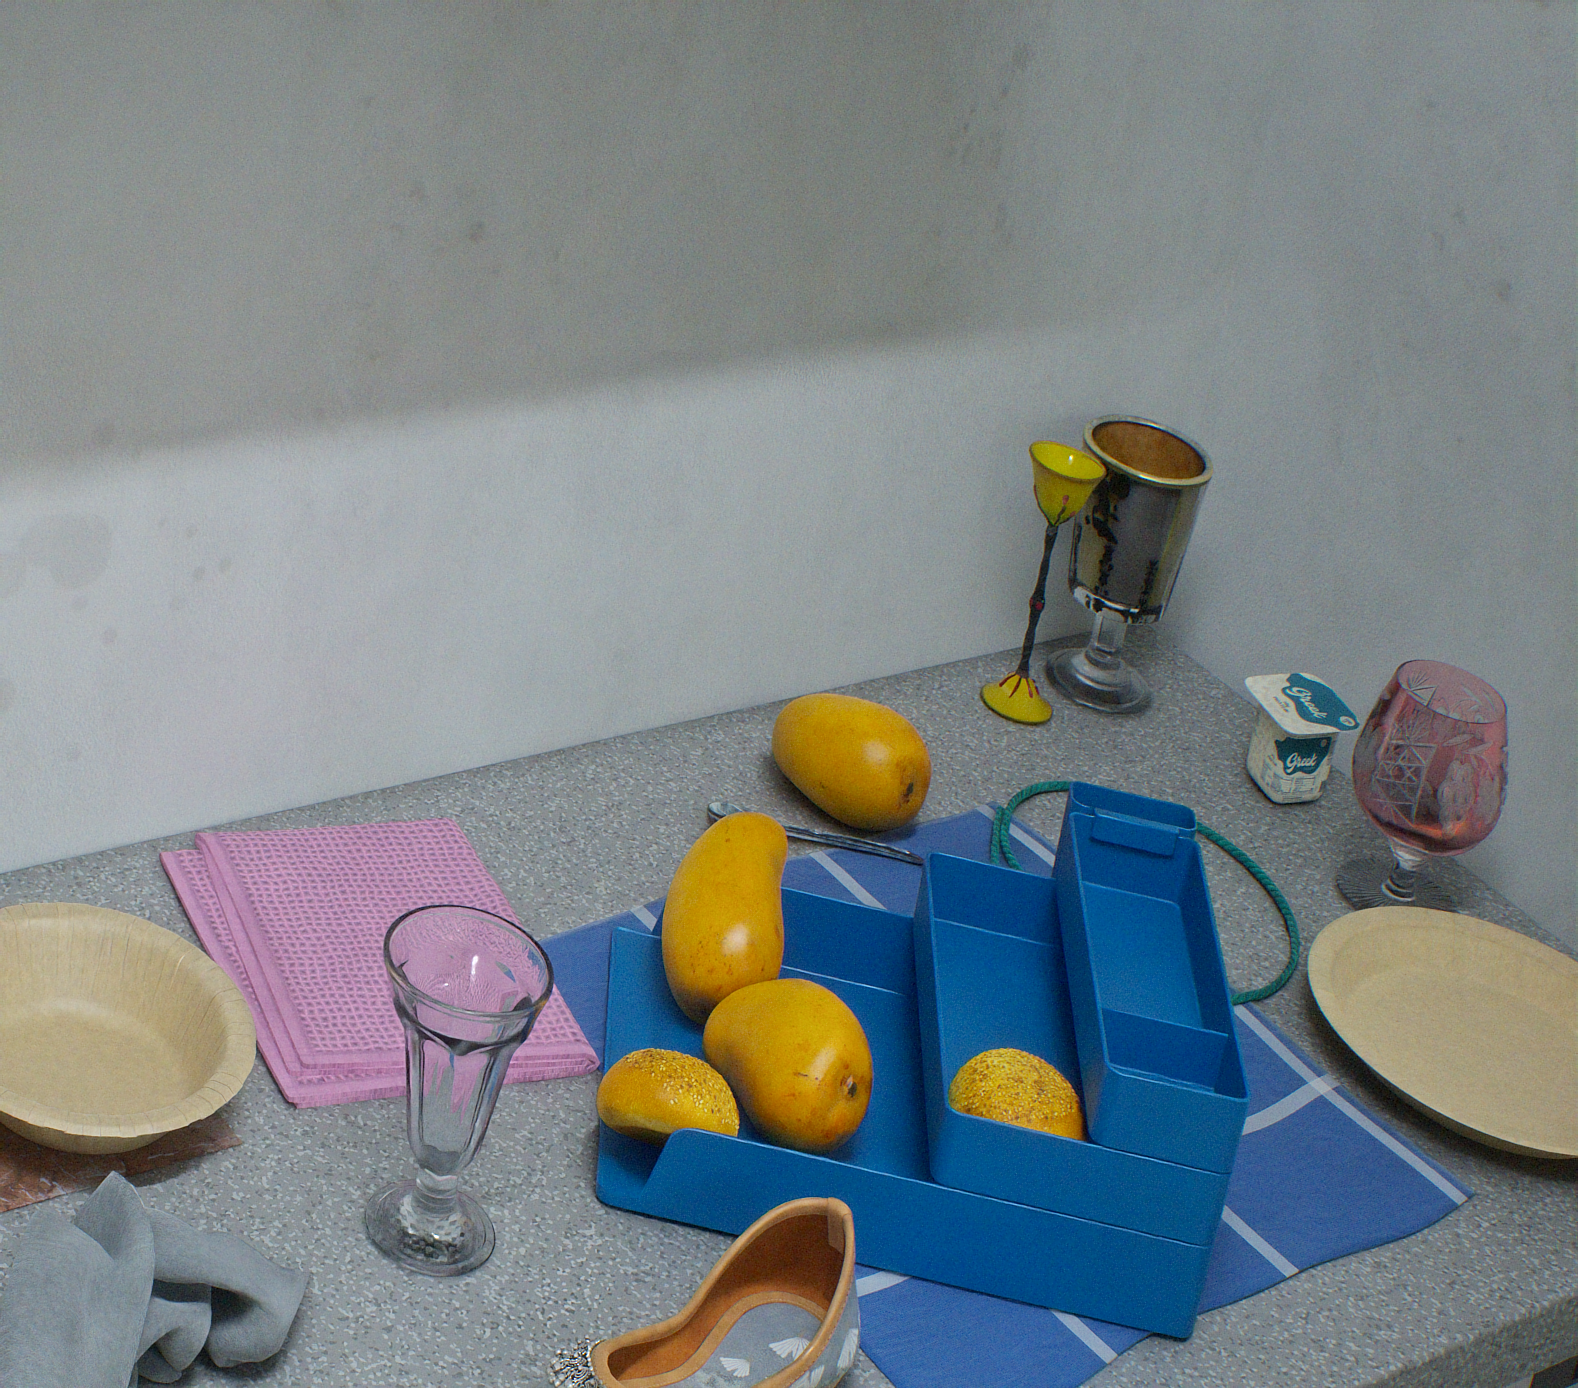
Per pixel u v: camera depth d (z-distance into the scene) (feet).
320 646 6.581
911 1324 5.733
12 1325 4.946
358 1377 5.372
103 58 5.774
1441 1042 6.768
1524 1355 6.149
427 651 6.752
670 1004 6.331
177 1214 5.613
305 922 6.299
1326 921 7.076
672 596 7.102
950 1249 5.803
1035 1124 5.761
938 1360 5.668
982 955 6.363
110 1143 5.647
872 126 6.910
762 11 6.612
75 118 5.788
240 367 6.202
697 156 6.660
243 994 6.113
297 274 6.196
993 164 7.163
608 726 7.141
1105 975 6.127
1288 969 6.855
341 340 6.316
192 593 6.342
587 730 7.109
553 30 6.325
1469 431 7.302
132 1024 5.983
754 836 6.302
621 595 7.012
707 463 7.009
